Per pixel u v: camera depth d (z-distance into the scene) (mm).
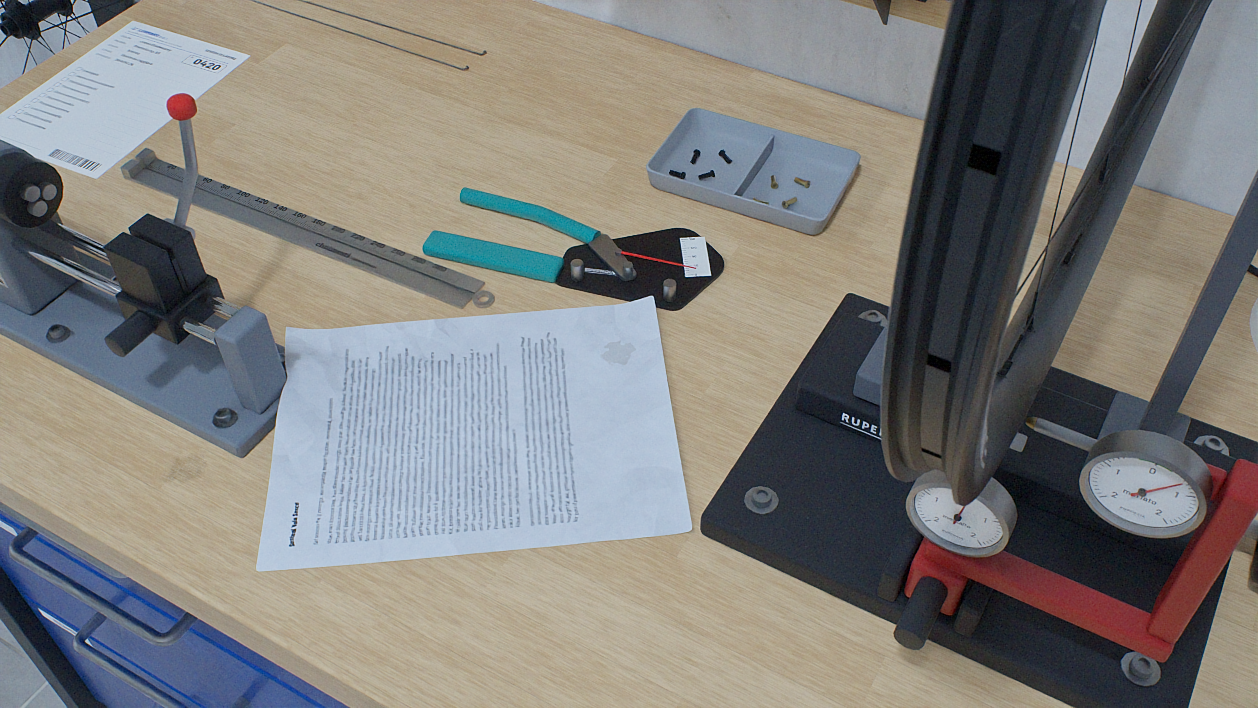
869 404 787
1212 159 973
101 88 1128
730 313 917
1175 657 691
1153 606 651
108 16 1614
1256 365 875
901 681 706
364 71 1144
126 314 816
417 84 1128
